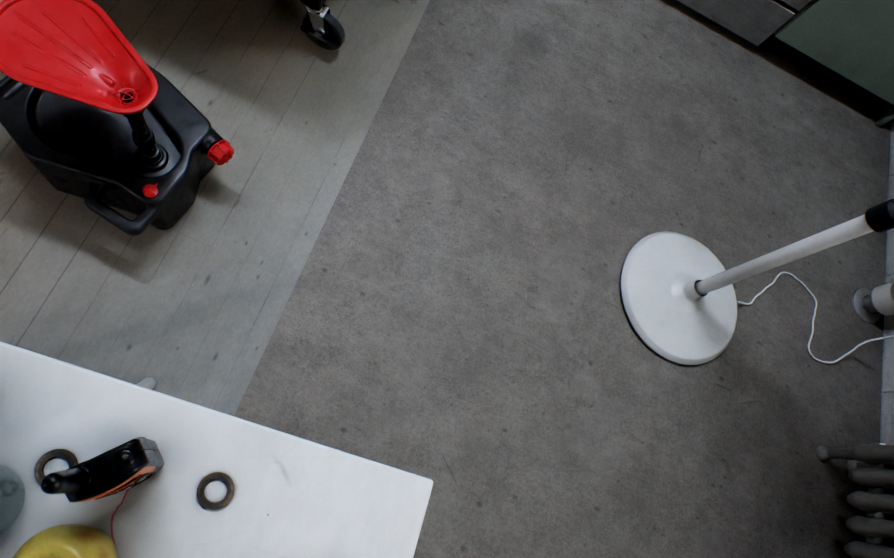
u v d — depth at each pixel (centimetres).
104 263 126.4
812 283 185.3
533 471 140.6
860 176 207.4
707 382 162.7
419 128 159.7
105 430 53.7
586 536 139.7
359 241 145.0
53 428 52.5
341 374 134.2
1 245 121.6
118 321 123.9
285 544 55.2
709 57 202.5
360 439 131.2
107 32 101.5
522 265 156.4
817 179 200.3
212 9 152.1
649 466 149.9
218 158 124.9
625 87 186.6
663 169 181.0
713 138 191.4
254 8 155.8
